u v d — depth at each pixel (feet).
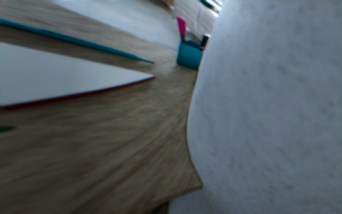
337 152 0.232
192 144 0.436
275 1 0.203
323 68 0.198
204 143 0.362
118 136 0.387
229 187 0.350
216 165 0.347
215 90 0.299
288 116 0.230
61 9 0.693
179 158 0.424
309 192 0.283
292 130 0.234
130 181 0.334
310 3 0.183
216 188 0.381
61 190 0.303
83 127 0.378
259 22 0.221
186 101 0.662
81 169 0.327
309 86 0.209
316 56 0.196
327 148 0.232
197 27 6.708
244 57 0.241
